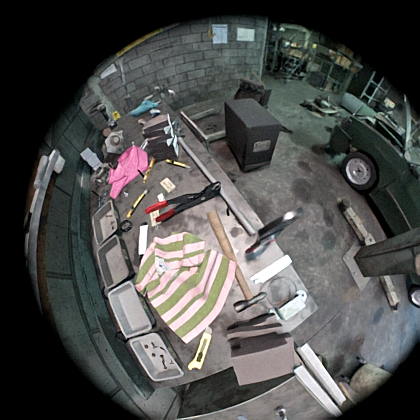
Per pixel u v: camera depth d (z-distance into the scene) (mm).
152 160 508
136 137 602
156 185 481
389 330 924
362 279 1198
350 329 1017
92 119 1198
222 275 380
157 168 510
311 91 3149
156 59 1028
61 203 282
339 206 1510
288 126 2029
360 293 1154
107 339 238
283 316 317
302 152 1794
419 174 527
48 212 200
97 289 325
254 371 158
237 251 409
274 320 297
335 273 1241
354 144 1206
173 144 459
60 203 276
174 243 405
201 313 342
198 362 288
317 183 1607
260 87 1304
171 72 1407
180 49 1047
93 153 443
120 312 304
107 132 439
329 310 1113
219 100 2350
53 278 169
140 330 277
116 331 295
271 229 186
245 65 1834
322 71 3619
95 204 453
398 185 899
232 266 368
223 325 337
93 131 614
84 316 221
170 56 1098
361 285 1175
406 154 744
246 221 415
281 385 242
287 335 208
